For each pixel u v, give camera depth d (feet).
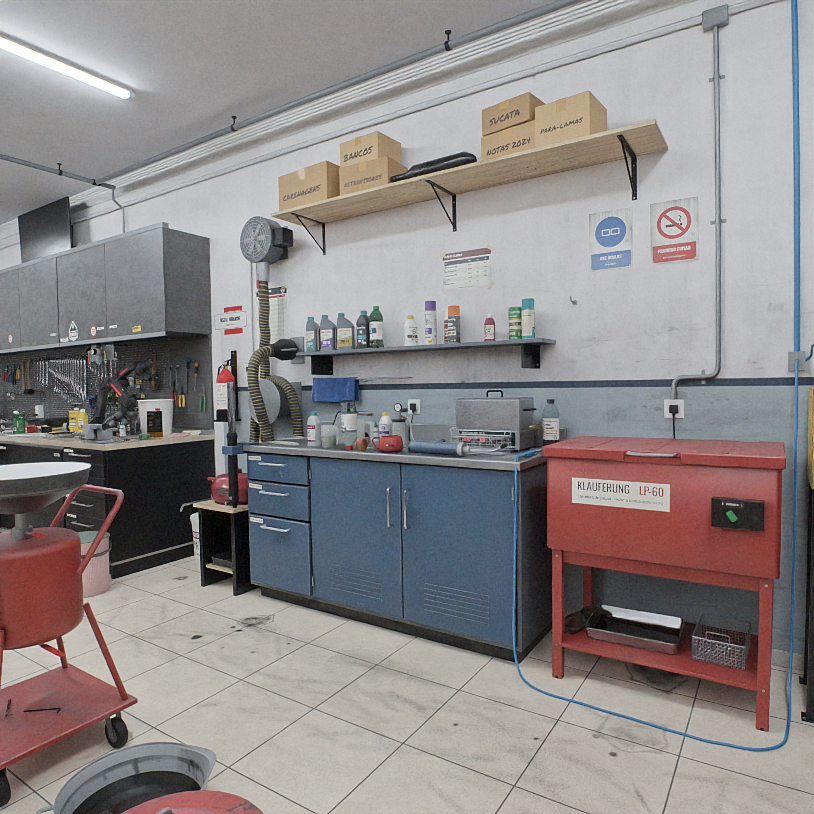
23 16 8.654
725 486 6.512
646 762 5.985
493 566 8.120
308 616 10.055
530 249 9.660
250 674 8.023
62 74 10.343
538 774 5.845
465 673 7.971
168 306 13.175
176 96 11.291
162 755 5.840
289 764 6.069
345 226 11.784
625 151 8.475
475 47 9.737
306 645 8.919
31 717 6.105
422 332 10.890
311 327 11.819
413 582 8.876
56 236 16.941
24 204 17.584
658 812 5.264
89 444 12.286
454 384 10.563
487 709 7.065
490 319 9.642
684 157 8.313
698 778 5.708
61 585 6.039
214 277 14.073
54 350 18.411
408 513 8.871
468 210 10.254
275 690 7.588
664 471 6.864
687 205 8.314
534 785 5.682
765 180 7.775
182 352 14.760
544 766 5.968
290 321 12.740
